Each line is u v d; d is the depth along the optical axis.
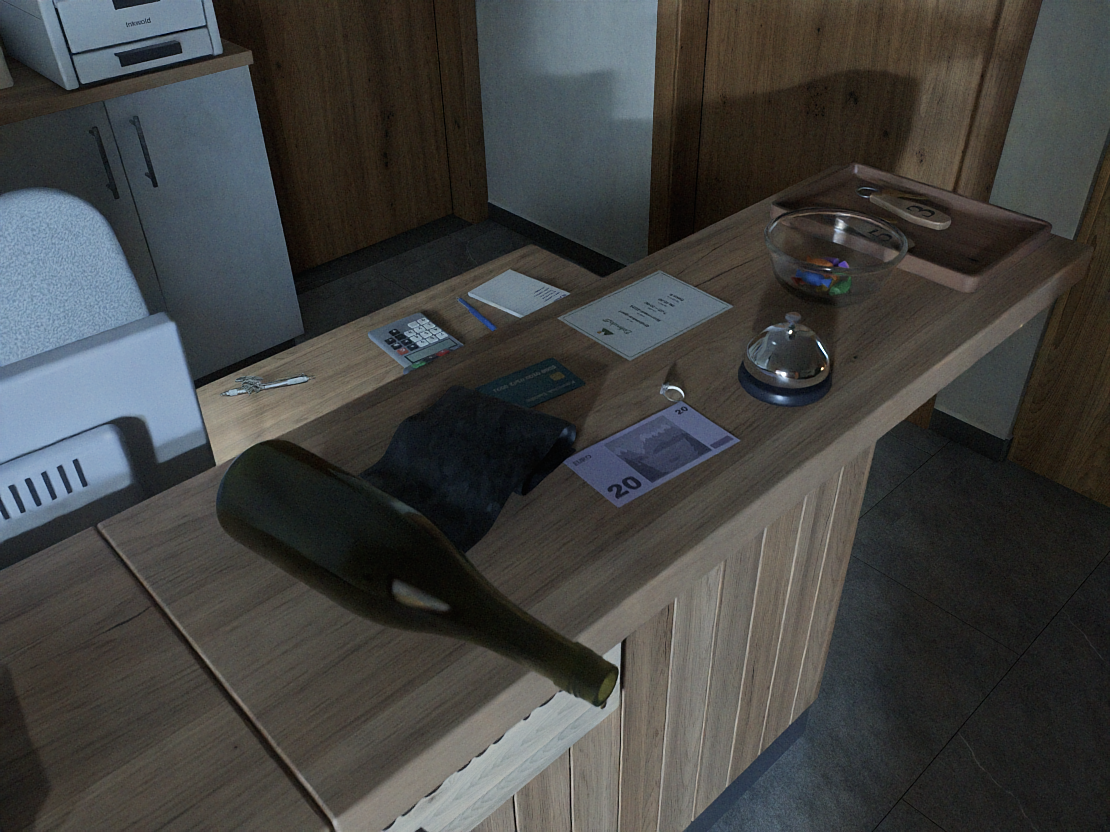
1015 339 2.236
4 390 0.717
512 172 3.380
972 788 1.693
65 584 0.682
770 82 2.564
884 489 2.332
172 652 0.631
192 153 2.325
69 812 0.540
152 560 0.699
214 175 2.388
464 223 3.562
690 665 1.268
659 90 2.695
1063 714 1.811
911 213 1.103
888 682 1.877
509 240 3.449
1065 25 1.876
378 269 3.292
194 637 0.640
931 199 1.150
